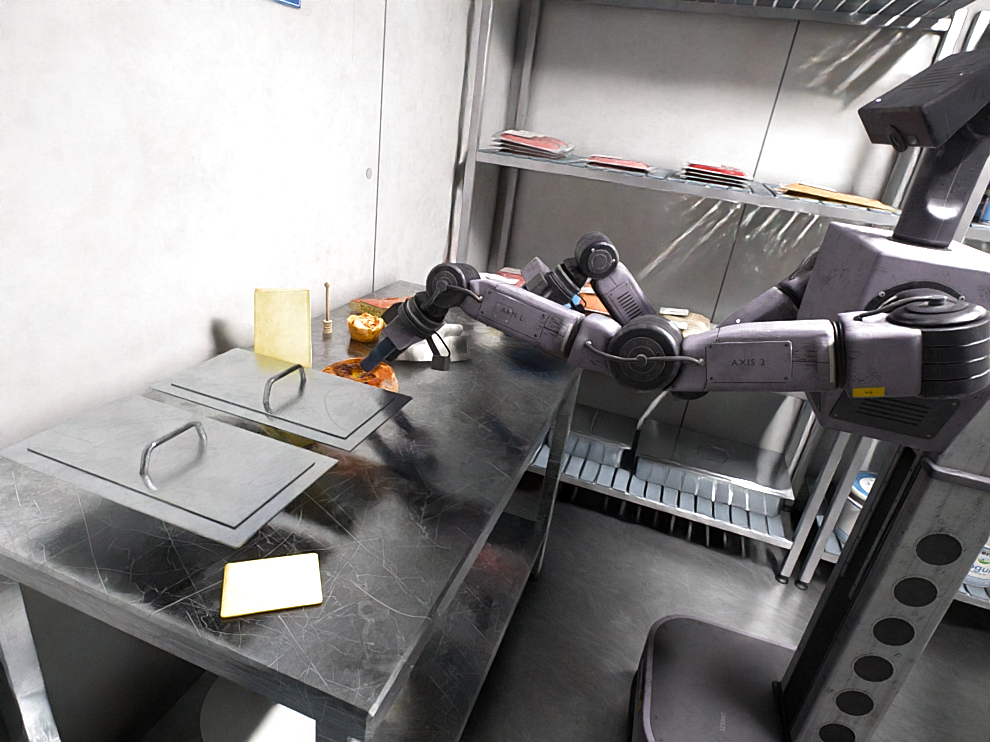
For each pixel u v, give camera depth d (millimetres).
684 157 2098
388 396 876
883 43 1805
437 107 1690
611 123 2141
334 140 1270
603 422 2295
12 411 763
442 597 630
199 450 693
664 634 1381
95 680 1007
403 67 1462
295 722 950
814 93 1906
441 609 636
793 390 735
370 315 1275
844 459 2270
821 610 1155
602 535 2097
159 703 1180
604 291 1060
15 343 746
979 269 719
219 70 940
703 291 2233
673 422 2453
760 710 1226
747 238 2119
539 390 1129
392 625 585
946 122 710
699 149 2074
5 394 750
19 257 726
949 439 824
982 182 1439
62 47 713
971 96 696
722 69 1969
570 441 2221
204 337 1051
